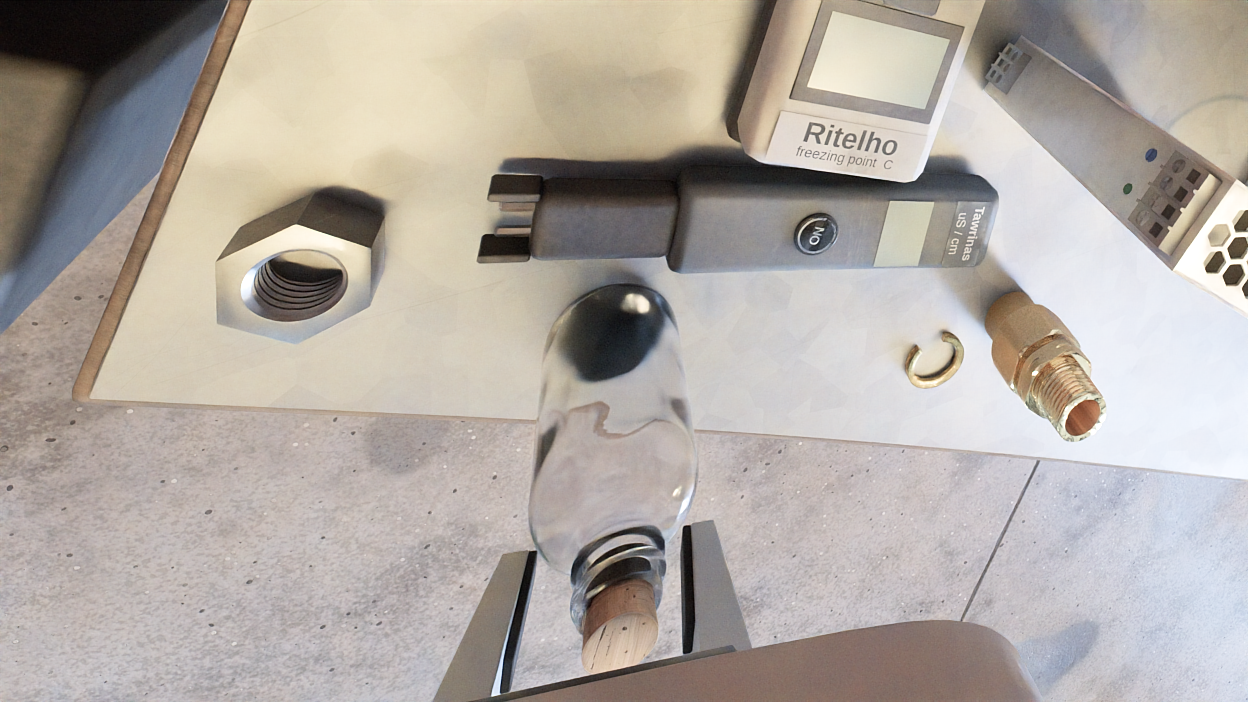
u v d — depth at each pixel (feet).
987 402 1.126
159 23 0.852
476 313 0.812
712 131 0.851
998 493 5.474
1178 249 0.593
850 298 0.984
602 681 0.261
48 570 3.396
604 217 0.775
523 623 0.595
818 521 4.919
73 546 3.405
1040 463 5.556
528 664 4.403
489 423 3.928
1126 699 6.724
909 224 0.908
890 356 1.035
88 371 0.708
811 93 0.772
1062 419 0.924
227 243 0.713
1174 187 0.611
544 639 4.397
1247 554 6.841
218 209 0.703
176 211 0.692
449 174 0.763
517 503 4.107
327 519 3.765
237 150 0.695
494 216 0.790
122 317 0.701
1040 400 0.956
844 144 0.804
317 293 0.731
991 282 1.066
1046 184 1.055
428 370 0.810
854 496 4.977
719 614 0.583
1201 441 1.339
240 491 3.587
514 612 0.593
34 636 3.447
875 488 5.026
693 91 0.831
